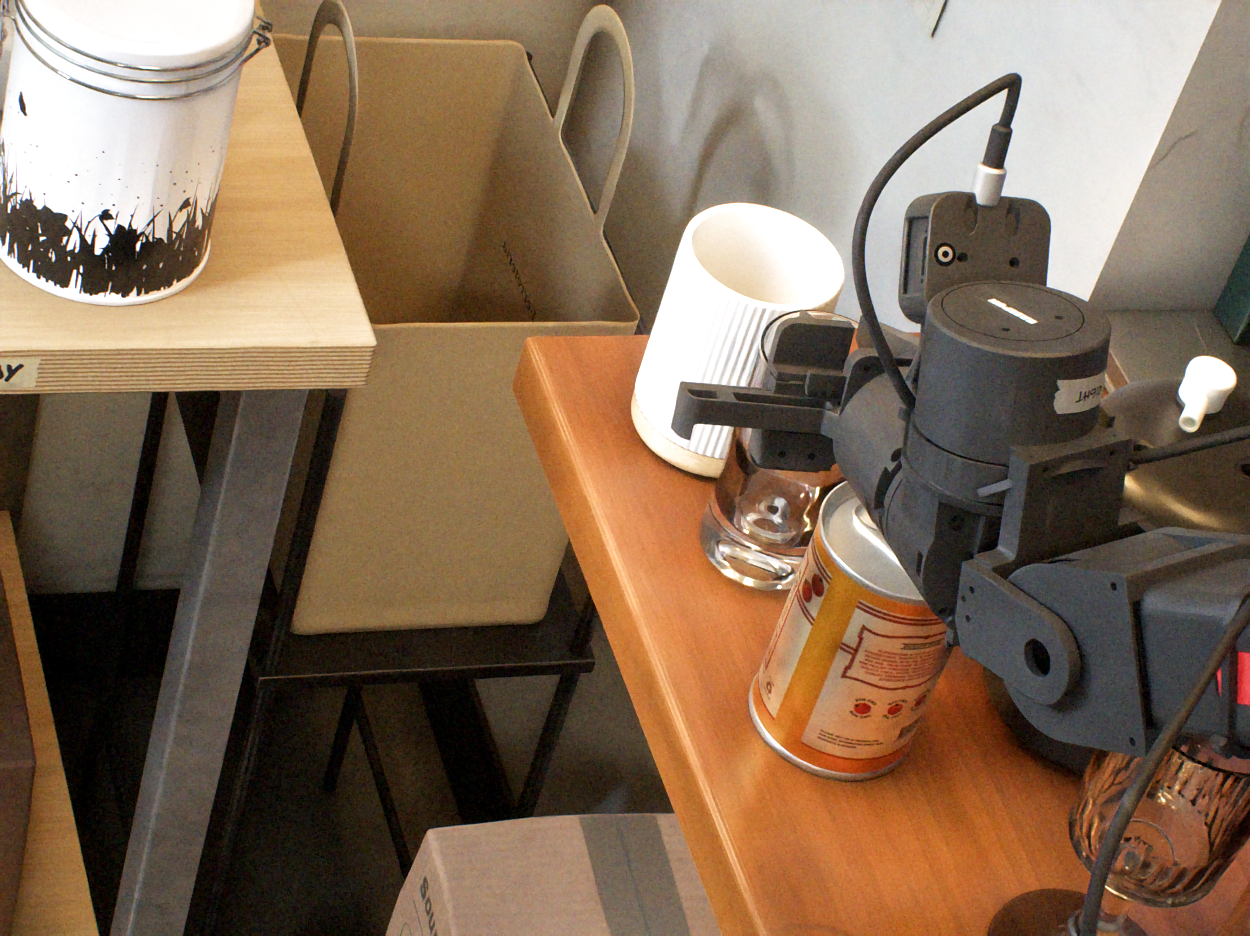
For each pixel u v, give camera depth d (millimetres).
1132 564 969
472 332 1734
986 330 1008
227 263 1506
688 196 2020
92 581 2422
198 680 1664
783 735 1272
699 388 1120
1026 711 1009
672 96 2041
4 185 1447
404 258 2051
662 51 2056
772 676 1270
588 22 1833
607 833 1777
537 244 1926
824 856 1242
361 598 1867
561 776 2276
